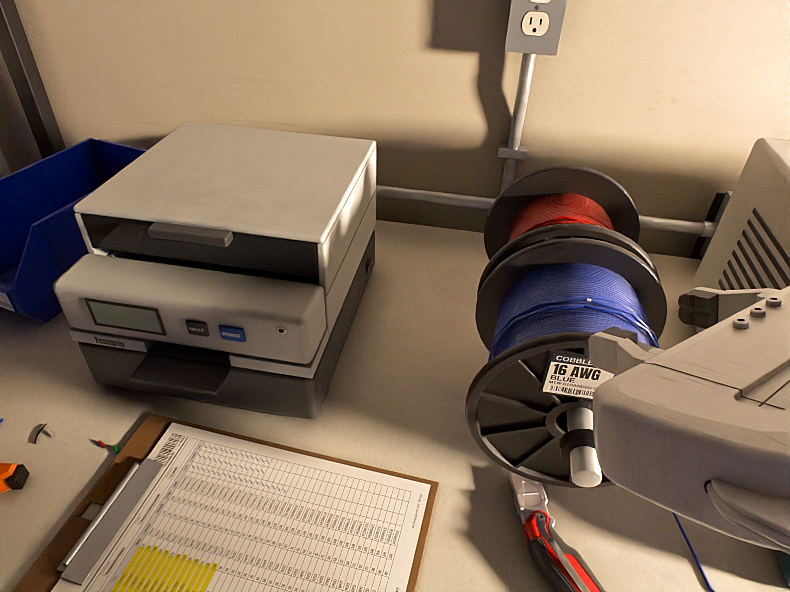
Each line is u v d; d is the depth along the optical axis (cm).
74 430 56.9
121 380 59.4
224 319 50.8
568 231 46.1
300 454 55.2
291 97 87.7
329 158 64.5
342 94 86.0
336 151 66.1
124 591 44.2
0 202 73.7
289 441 56.8
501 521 50.7
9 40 85.9
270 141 67.8
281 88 87.1
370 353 67.5
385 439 57.5
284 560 46.7
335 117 88.5
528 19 70.7
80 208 53.9
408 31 78.6
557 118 82.5
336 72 84.0
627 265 44.5
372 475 53.5
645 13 72.1
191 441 55.8
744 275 60.1
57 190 81.3
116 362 57.6
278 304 50.9
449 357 67.4
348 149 66.7
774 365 19.6
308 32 81.1
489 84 81.2
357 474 53.6
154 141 97.0
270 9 80.0
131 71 89.7
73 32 87.3
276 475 53.2
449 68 80.8
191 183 58.4
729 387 18.7
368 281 79.0
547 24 70.7
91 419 58.1
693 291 29.9
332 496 51.6
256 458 54.6
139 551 46.8
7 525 48.6
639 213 89.4
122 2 83.1
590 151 84.6
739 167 82.1
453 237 89.2
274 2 79.4
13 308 66.5
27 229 78.4
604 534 50.0
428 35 78.5
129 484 51.2
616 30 73.9
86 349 57.2
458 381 64.3
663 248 92.4
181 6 81.9
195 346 54.0
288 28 81.3
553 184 56.1
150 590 44.3
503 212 59.1
